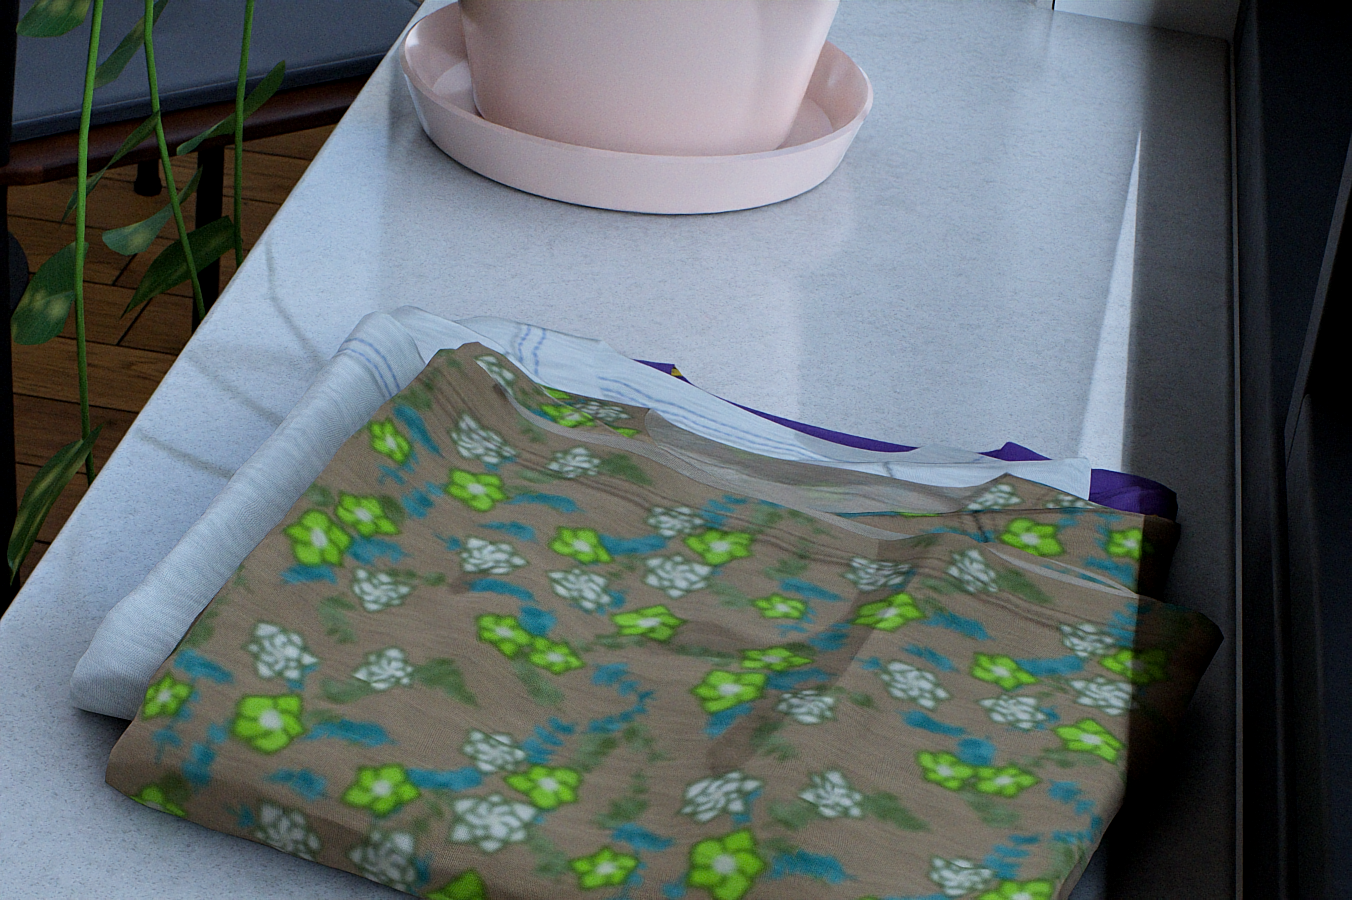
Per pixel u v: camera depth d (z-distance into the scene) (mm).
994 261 946
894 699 677
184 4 1990
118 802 664
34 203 2825
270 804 644
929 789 653
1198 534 811
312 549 697
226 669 664
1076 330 910
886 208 973
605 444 762
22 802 661
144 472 786
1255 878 660
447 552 712
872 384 866
